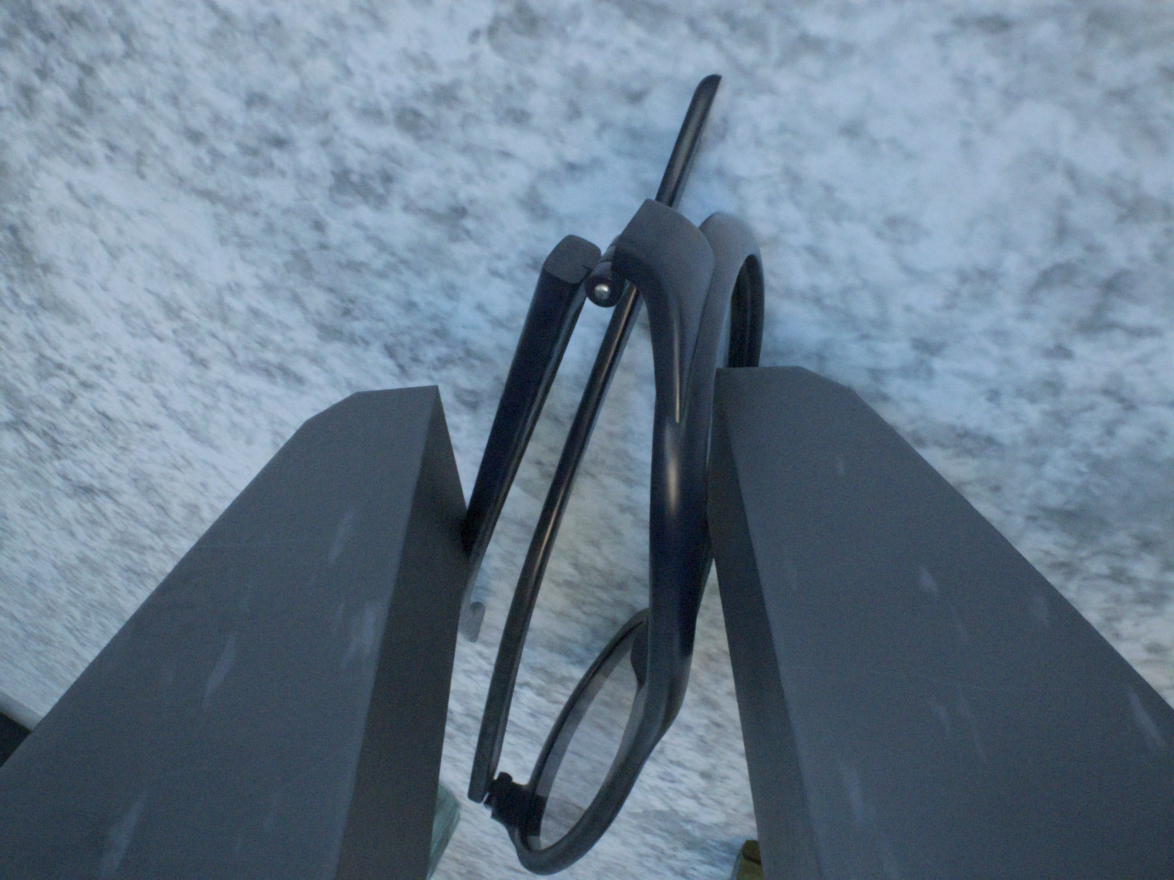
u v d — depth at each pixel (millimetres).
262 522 79
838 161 93
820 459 80
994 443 109
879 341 106
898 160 90
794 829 58
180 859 53
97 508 236
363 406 92
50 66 129
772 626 65
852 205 95
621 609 166
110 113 130
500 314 127
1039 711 57
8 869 53
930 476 77
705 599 154
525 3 94
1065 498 110
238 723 61
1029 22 76
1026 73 79
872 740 56
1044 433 105
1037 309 95
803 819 54
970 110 84
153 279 155
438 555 89
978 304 97
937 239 94
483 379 138
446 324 133
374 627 68
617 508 146
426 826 76
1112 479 105
